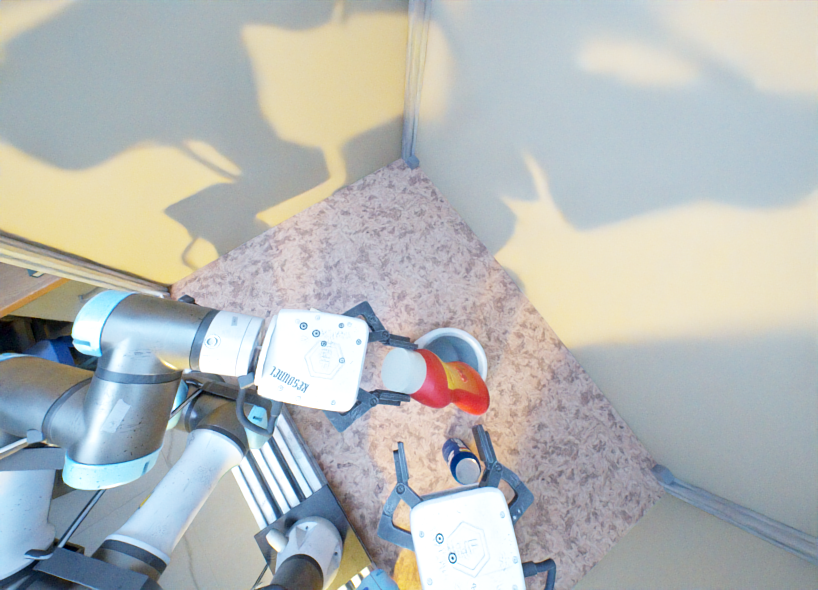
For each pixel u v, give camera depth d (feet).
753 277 0.939
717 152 0.846
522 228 1.909
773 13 0.619
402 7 1.483
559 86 1.156
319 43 1.404
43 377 0.708
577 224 1.489
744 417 1.240
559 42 1.057
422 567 0.753
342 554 1.692
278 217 2.408
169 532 0.931
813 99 0.638
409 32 1.609
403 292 2.343
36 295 2.349
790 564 1.265
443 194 2.609
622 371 1.817
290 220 2.501
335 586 1.643
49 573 0.740
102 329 0.667
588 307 1.772
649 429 1.892
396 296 2.331
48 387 0.688
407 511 1.898
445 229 2.519
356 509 1.892
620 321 1.599
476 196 2.168
